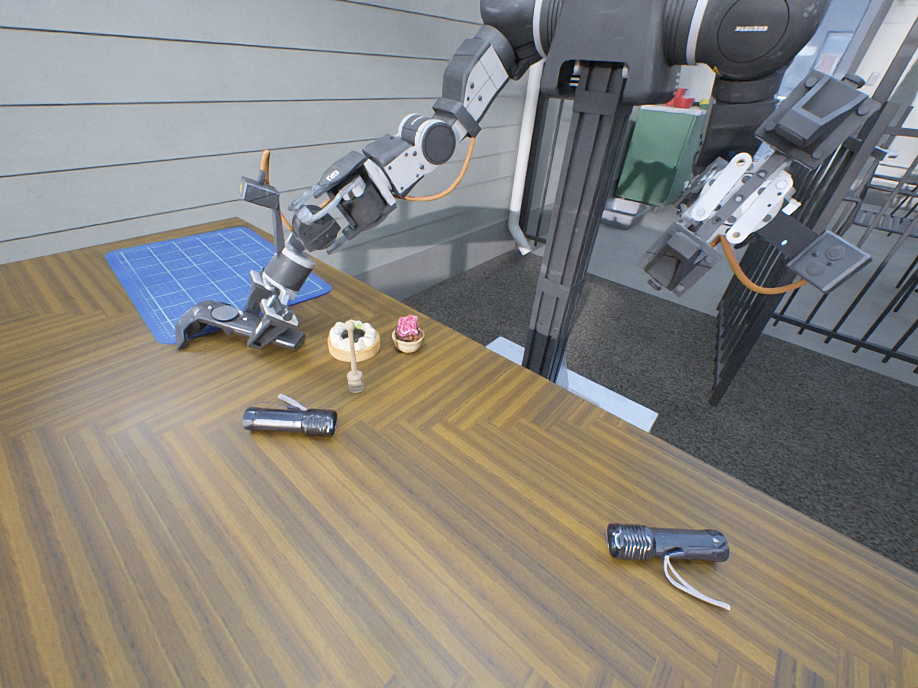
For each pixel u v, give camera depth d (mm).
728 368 1480
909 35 1495
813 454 1464
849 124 252
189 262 837
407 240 2079
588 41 486
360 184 574
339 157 1589
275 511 398
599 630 329
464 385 570
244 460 445
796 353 2011
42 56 917
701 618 340
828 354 2020
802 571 378
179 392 527
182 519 386
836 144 258
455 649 313
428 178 2008
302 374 570
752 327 1377
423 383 569
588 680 301
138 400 511
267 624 319
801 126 220
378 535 384
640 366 1849
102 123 1038
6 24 860
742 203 306
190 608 325
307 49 1338
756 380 1810
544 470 457
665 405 1638
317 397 534
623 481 450
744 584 365
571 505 422
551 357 760
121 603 326
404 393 549
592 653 315
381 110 1645
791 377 1843
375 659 305
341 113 1520
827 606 354
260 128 1326
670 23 439
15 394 508
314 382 558
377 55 1535
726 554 367
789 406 1676
